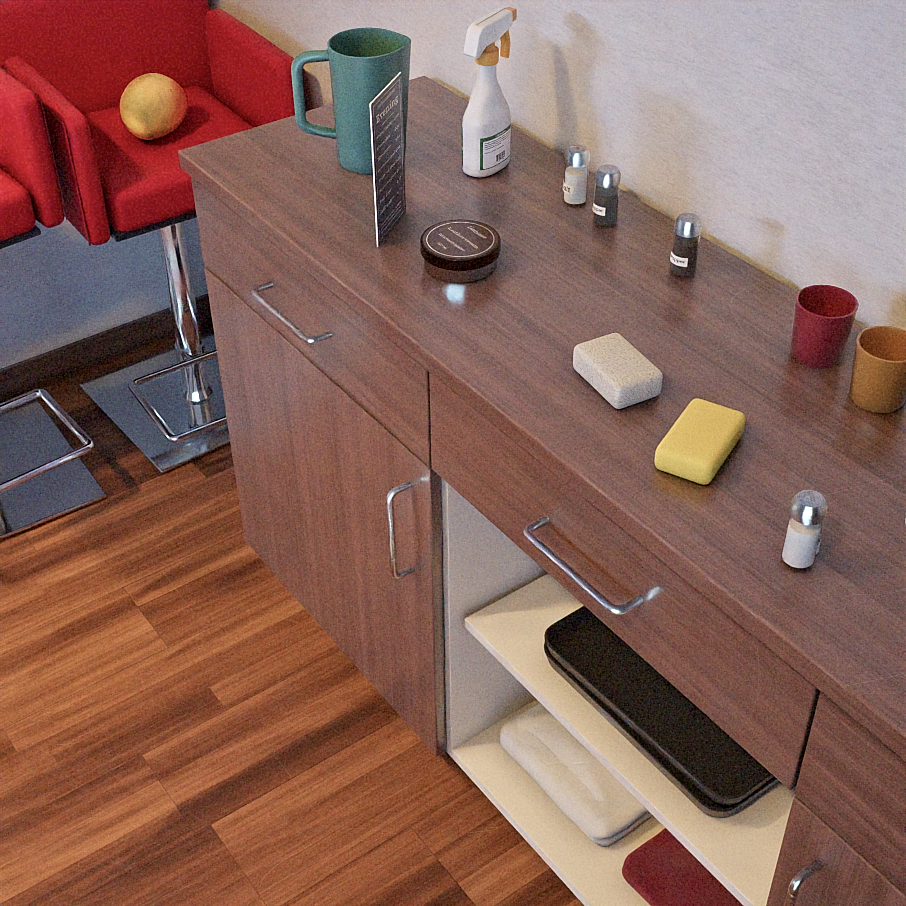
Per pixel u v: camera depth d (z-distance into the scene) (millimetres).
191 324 2876
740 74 1651
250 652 2426
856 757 1231
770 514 1369
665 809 1674
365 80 1848
